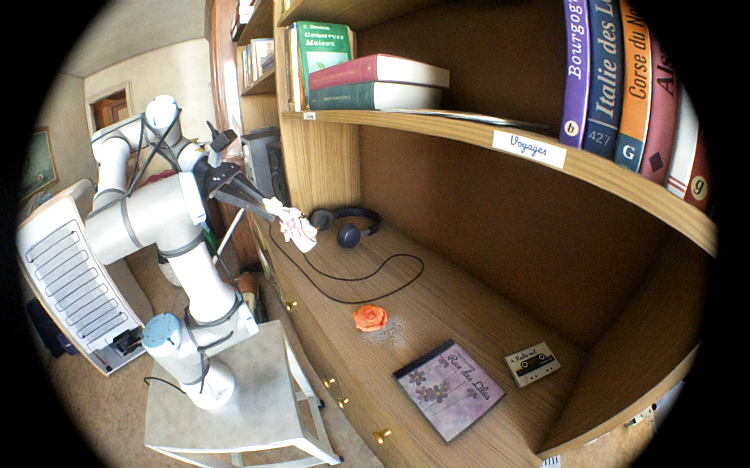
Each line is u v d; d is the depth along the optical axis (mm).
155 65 2233
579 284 307
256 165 833
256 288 1404
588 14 66
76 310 597
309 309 453
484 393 280
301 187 685
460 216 505
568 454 506
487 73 328
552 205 323
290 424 347
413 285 508
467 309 440
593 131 109
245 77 917
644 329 132
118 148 226
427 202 577
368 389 313
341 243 601
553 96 253
